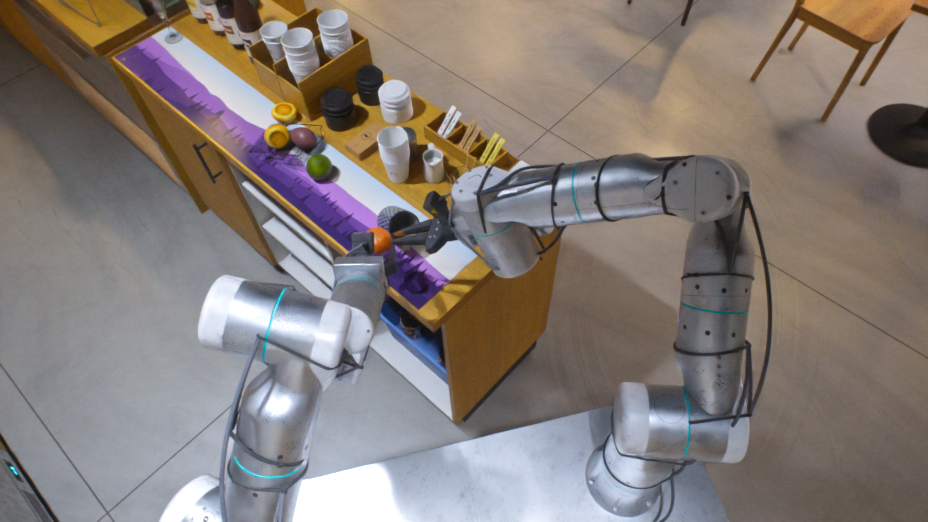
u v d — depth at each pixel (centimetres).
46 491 222.7
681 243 272.9
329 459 225.7
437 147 186.0
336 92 186.7
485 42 351.7
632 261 268.5
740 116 314.0
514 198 109.1
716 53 340.7
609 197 100.6
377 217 171.9
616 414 109.2
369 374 243.3
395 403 236.5
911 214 277.8
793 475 218.1
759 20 354.9
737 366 101.5
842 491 214.9
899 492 214.2
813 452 222.3
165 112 218.4
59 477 225.2
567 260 269.7
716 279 98.7
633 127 312.1
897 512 210.8
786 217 278.9
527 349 240.5
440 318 154.4
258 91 201.8
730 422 101.5
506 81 333.4
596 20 359.5
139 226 286.7
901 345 243.7
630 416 102.7
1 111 331.4
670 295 258.8
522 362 244.2
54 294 267.8
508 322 198.7
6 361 251.1
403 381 241.3
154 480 223.5
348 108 186.2
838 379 236.8
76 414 238.0
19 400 241.8
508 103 324.2
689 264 102.0
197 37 217.8
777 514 211.4
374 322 114.8
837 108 315.0
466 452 142.1
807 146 301.7
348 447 227.9
